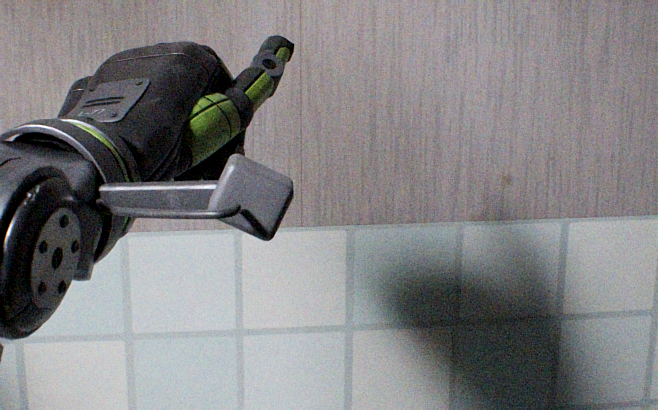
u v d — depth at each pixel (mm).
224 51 757
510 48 783
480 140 798
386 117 784
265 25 756
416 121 788
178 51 571
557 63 791
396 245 810
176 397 818
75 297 788
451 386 846
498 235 818
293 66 766
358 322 822
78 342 797
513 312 836
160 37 749
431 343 834
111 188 470
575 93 798
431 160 797
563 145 808
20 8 730
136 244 784
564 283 836
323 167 788
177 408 820
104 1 737
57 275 438
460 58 780
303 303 812
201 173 604
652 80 804
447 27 773
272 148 779
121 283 790
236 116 571
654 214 832
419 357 836
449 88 785
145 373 810
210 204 432
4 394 800
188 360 812
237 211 425
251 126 773
